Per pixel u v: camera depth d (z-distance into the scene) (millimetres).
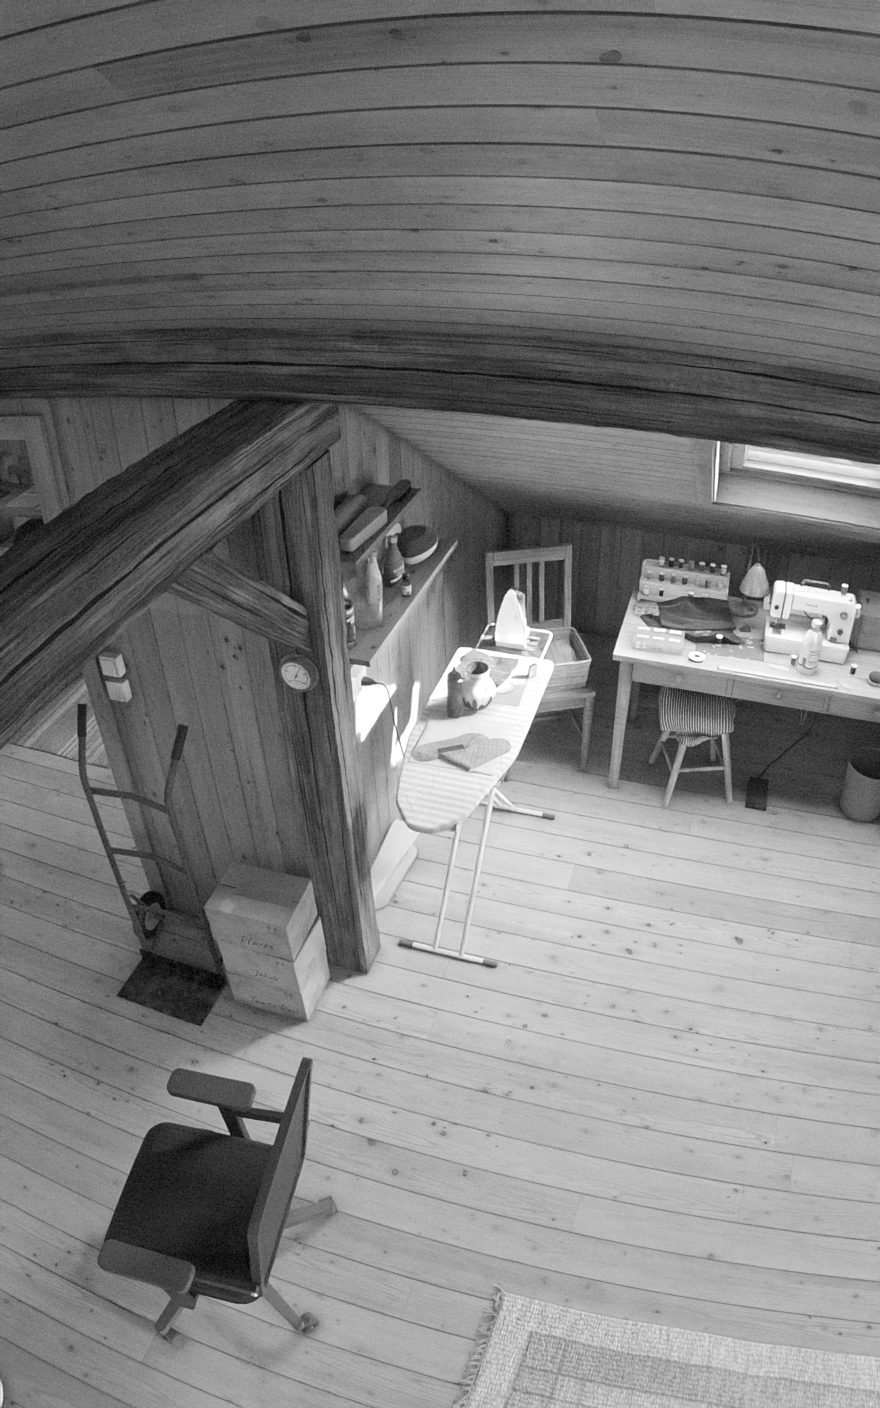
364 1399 2081
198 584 1918
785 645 3710
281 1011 3213
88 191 1264
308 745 2770
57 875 3780
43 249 1542
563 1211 2585
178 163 1162
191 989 3303
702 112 872
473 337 1902
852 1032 3065
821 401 1744
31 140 1068
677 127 918
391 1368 2164
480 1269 2431
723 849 3872
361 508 2793
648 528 4703
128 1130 2800
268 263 1590
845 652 3637
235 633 2661
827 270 1226
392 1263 2449
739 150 940
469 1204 2616
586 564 5048
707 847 3885
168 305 1902
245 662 2715
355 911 3175
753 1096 2887
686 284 1417
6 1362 2072
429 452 3466
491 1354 2194
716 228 1176
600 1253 2459
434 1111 2900
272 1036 3146
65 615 1438
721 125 891
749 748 4427
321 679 2600
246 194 1272
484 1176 2697
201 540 1810
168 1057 3055
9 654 1316
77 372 2242
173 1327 2232
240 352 2083
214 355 2108
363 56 852
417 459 3470
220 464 1822
